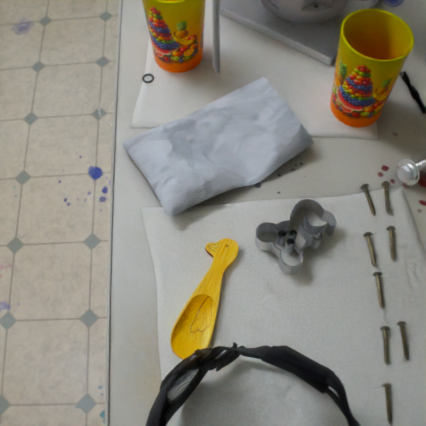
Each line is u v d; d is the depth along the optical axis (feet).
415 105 2.360
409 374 1.838
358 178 2.195
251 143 2.231
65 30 6.719
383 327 1.883
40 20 6.815
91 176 5.738
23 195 5.654
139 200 2.162
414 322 1.920
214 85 2.414
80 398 4.726
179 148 2.194
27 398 4.725
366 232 2.047
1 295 5.163
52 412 4.671
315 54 2.450
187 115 2.340
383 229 2.087
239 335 1.914
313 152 2.253
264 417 1.786
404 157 2.238
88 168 5.789
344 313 1.943
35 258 5.333
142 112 2.351
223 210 2.133
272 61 2.475
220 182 2.113
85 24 6.758
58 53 6.543
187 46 2.309
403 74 2.417
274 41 2.531
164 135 2.223
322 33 2.490
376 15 2.064
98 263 5.303
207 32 2.562
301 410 1.794
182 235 2.088
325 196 2.160
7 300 5.140
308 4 2.463
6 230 5.474
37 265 5.300
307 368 1.434
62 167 5.801
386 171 2.208
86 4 6.926
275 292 1.983
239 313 1.950
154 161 2.139
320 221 2.106
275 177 2.201
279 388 1.829
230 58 2.485
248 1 2.591
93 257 5.332
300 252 1.990
